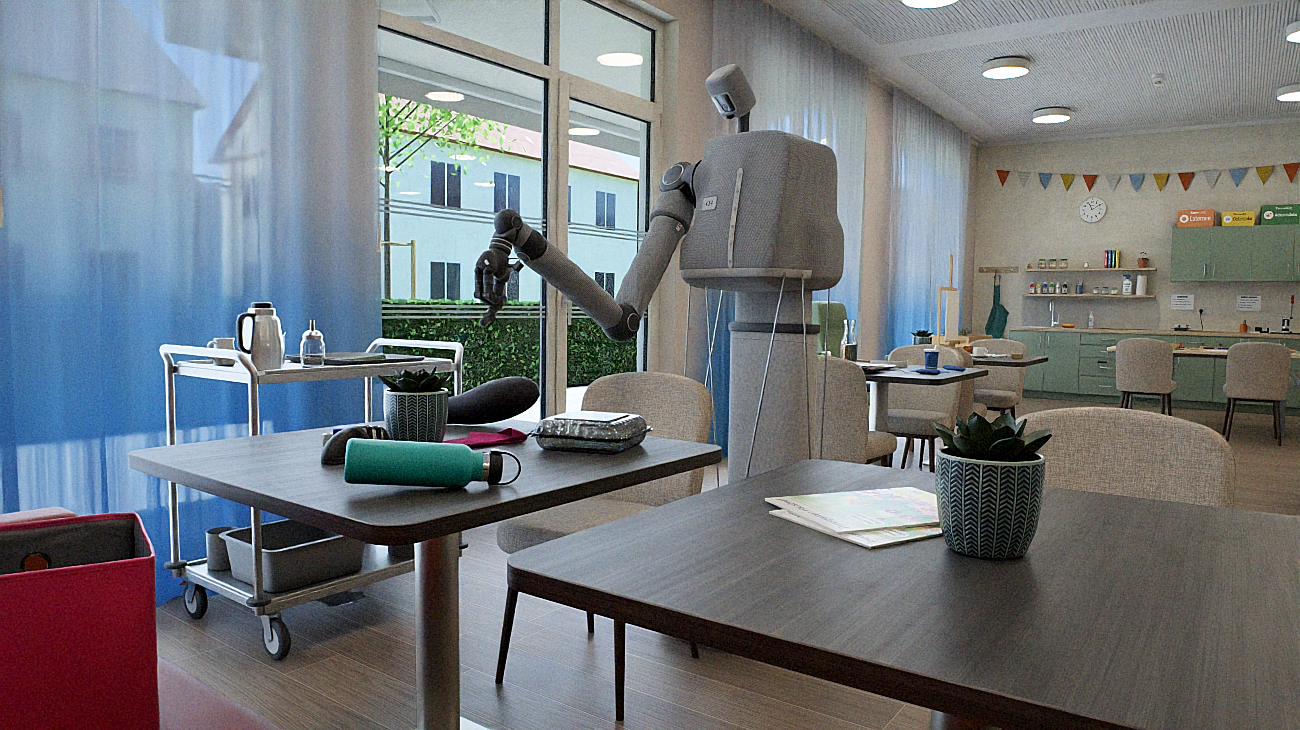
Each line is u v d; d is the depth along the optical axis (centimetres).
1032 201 1068.2
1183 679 68.3
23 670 96.5
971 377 418.3
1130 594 89.6
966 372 420.9
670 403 251.7
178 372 264.0
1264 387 673.0
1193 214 938.3
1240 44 662.5
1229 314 945.8
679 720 212.8
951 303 815.6
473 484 142.4
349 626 271.1
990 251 1102.3
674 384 252.1
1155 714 62.3
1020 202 1077.0
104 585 101.1
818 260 262.6
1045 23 633.8
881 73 785.0
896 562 101.2
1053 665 71.4
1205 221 931.0
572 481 146.2
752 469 284.5
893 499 131.7
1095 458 175.2
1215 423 806.2
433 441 172.3
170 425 265.0
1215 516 124.6
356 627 270.4
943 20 635.3
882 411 435.3
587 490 146.5
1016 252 1082.9
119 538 124.9
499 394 207.9
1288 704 63.4
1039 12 610.7
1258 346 667.7
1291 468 567.8
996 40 678.6
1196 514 125.9
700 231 266.9
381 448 133.4
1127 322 1009.8
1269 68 723.3
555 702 221.6
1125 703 64.2
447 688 175.8
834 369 366.3
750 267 253.1
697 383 249.1
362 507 124.8
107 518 124.1
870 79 789.0
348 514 120.5
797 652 76.8
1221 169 943.3
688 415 246.5
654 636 268.0
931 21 638.3
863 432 369.6
